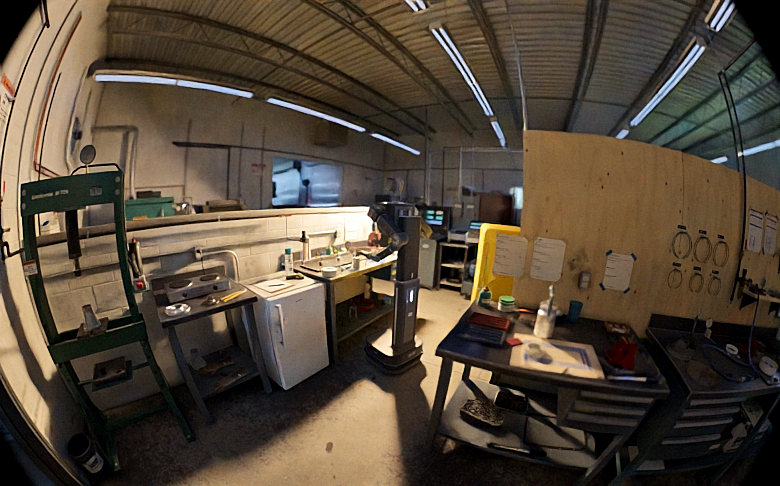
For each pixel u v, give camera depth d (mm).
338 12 2002
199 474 696
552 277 1247
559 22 1514
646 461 439
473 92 2764
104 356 823
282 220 2203
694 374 355
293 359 1656
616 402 555
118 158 2161
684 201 659
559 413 759
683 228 687
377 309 2870
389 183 1895
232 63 2762
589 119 3962
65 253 599
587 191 1057
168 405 1005
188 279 1377
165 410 975
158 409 930
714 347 402
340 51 2980
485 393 1427
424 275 4176
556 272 1230
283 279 1883
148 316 1193
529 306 1348
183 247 1432
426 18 2125
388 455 1137
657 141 3294
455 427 1151
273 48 2593
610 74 2069
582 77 2448
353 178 7350
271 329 1504
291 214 2282
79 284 702
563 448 815
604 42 1475
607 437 890
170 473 596
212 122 3548
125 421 677
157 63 1851
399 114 5925
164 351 1287
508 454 894
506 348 933
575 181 1090
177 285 1215
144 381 1090
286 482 851
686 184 630
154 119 2539
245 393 1517
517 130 5114
